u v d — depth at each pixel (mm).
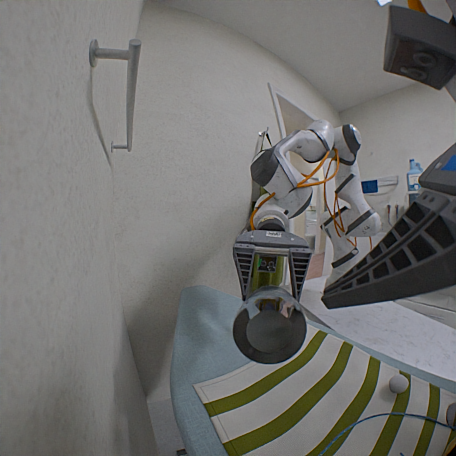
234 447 60
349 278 72
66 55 67
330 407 67
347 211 412
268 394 123
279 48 810
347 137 321
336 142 366
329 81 979
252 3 456
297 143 345
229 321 323
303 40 642
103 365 148
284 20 523
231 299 428
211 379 168
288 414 84
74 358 86
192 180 610
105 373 143
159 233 570
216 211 649
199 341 263
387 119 794
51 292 84
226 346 242
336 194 442
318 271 2249
